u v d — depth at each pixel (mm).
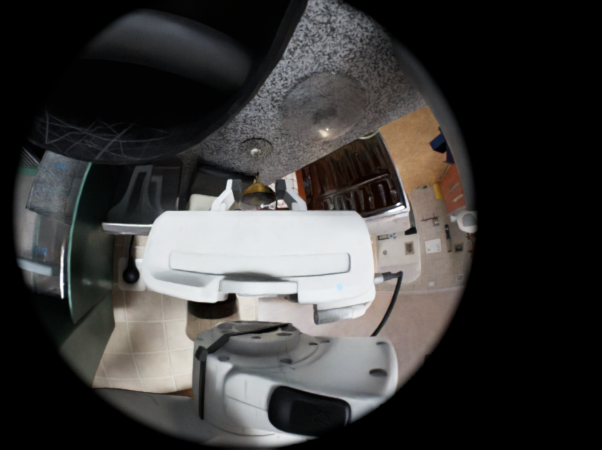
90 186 110
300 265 92
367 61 53
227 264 97
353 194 763
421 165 1170
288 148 185
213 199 299
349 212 107
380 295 2405
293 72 82
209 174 219
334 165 890
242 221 111
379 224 611
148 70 59
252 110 126
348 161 801
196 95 52
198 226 113
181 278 87
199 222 114
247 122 142
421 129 659
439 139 588
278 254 95
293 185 864
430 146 783
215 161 216
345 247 92
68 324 51
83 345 57
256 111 127
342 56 58
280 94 106
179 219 118
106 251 174
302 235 101
